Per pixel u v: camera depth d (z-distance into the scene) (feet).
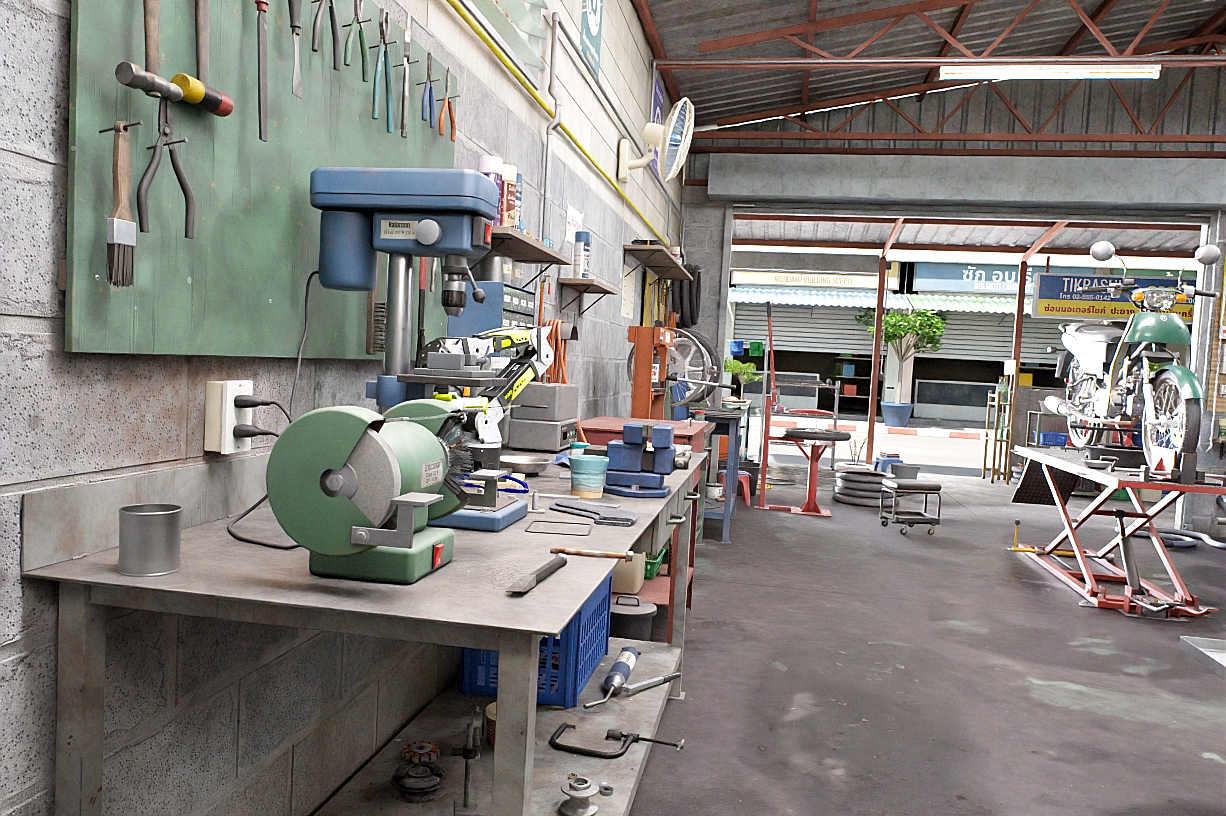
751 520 22.675
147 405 4.427
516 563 4.368
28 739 3.832
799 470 34.656
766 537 20.494
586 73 13.411
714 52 20.315
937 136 23.515
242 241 4.922
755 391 70.594
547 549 4.724
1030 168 23.361
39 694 3.874
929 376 78.506
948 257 63.990
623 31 16.040
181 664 4.812
